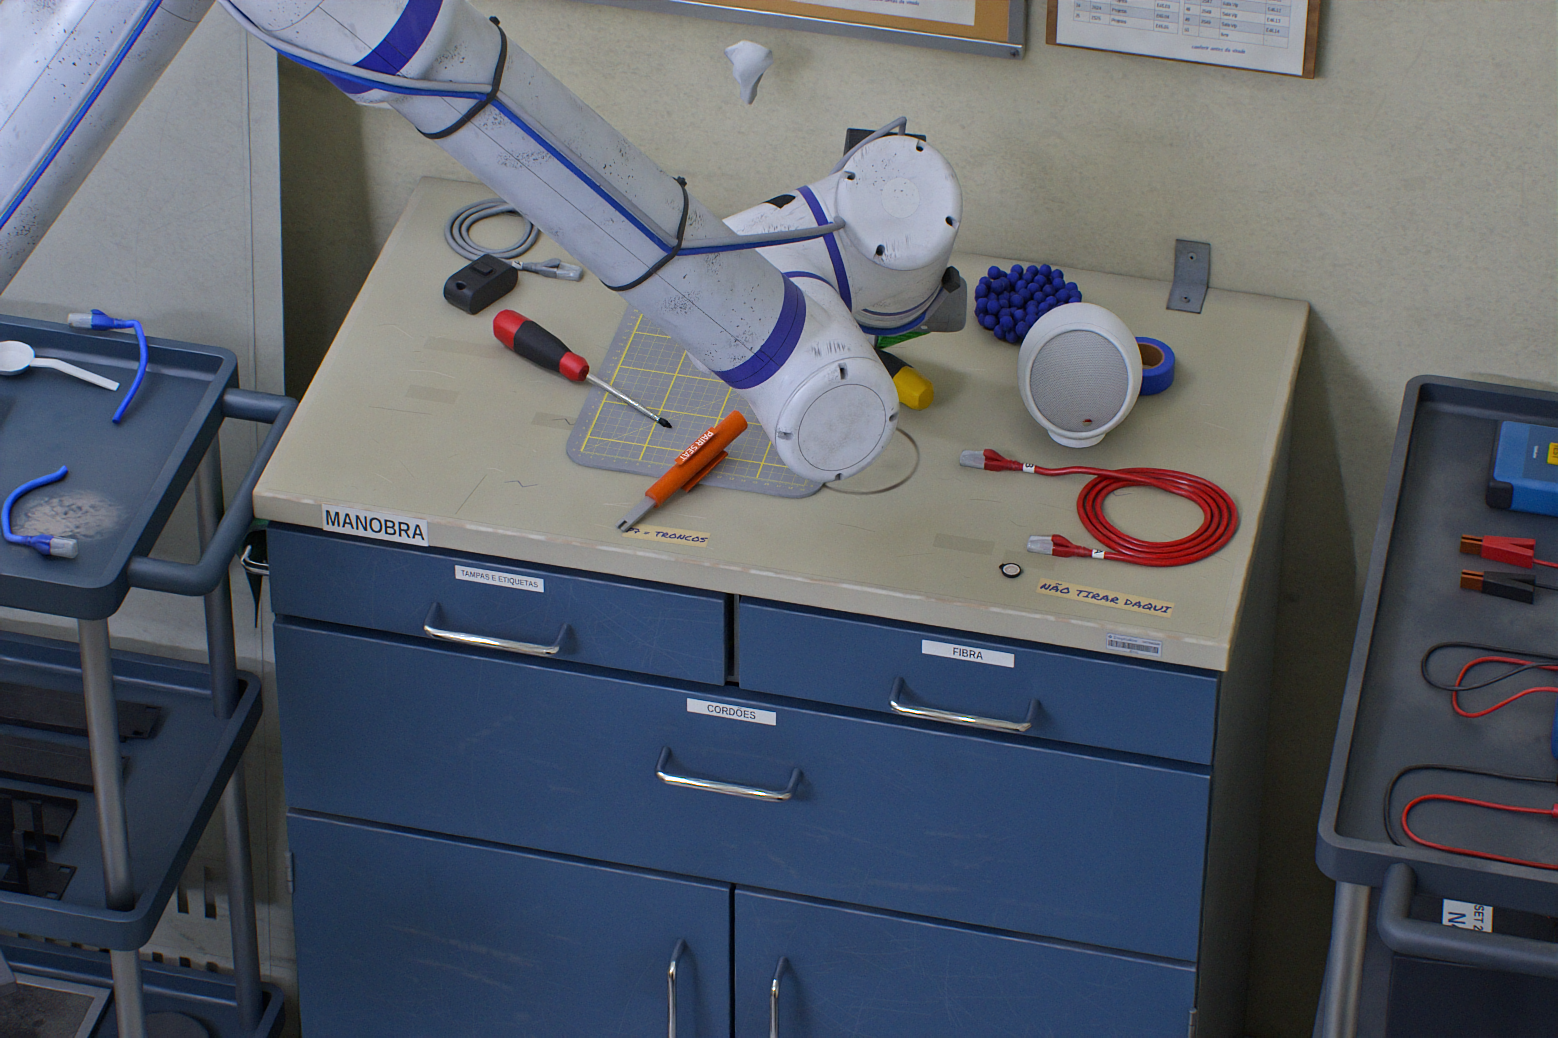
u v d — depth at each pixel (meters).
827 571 3.508
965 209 3.849
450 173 3.958
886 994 3.715
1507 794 3.346
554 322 3.781
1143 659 3.481
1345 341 3.827
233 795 3.977
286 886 4.153
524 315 3.789
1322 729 4.051
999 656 3.500
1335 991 3.362
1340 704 4.031
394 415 3.673
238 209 3.851
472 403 3.687
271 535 3.613
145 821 3.822
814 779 3.611
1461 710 3.414
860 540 3.540
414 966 3.828
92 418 3.722
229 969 4.211
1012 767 3.556
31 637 3.985
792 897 3.689
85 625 3.548
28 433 3.704
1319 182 3.750
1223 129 3.745
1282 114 3.724
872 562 3.518
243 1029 4.128
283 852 4.137
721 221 3.220
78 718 3.918
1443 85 3.673
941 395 3.698
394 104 3.044
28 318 3.798
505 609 3.595
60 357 3.791
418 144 3.950
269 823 4.126
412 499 3.581
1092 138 3.781
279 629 3.664
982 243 3.863
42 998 4.150
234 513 3.589
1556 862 3.285
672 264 3.170
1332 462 3.896
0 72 3.075
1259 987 4.230
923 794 3.592
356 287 4.050
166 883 3.738
